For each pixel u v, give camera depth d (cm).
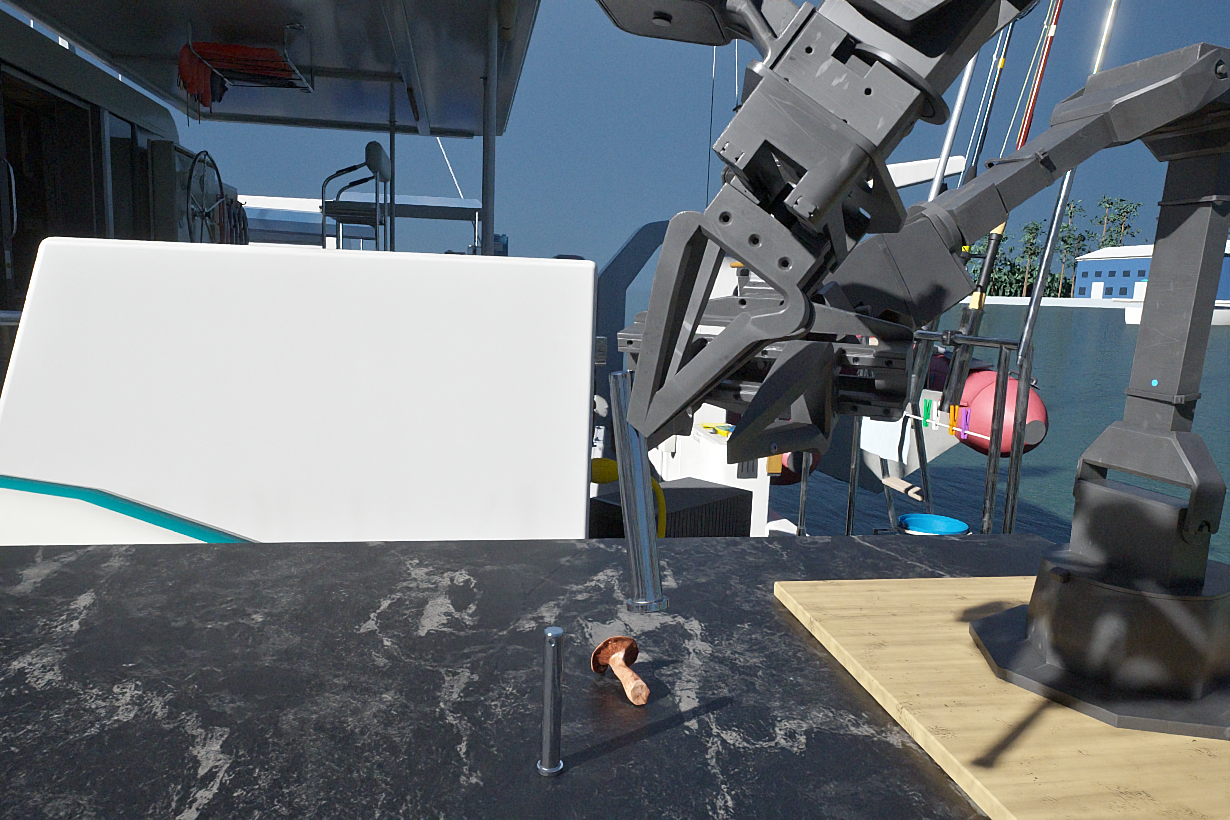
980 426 414.0
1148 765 50.7
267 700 57.4
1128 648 58.1
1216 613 57.7
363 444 152.7
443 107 574.9
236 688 59.0
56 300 140.3
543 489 159.8
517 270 153.0
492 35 342.0
